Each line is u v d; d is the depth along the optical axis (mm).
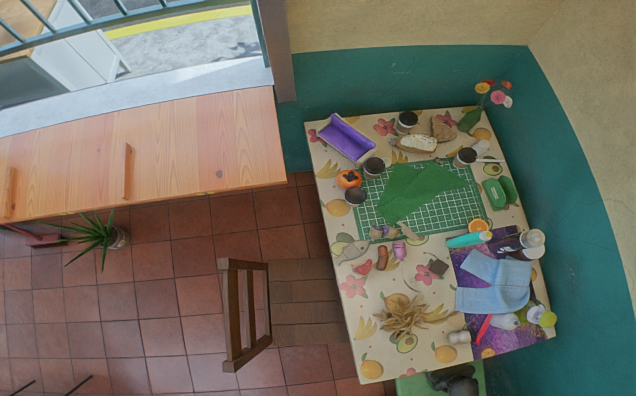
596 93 707
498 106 1168
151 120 967
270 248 1801
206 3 706
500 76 1101
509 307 931
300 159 1728
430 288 1031
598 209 782
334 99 1160
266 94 997
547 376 1045
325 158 1152
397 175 1136
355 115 1310
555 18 756
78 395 1511
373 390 1586
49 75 1315
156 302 1696
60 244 1739
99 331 1632
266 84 1008
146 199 893
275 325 1267
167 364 1598
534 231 847
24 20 1189
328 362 1629
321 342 1251
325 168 1141
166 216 1839
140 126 961
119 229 1722
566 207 912
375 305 1014
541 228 1052
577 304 894
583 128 784
